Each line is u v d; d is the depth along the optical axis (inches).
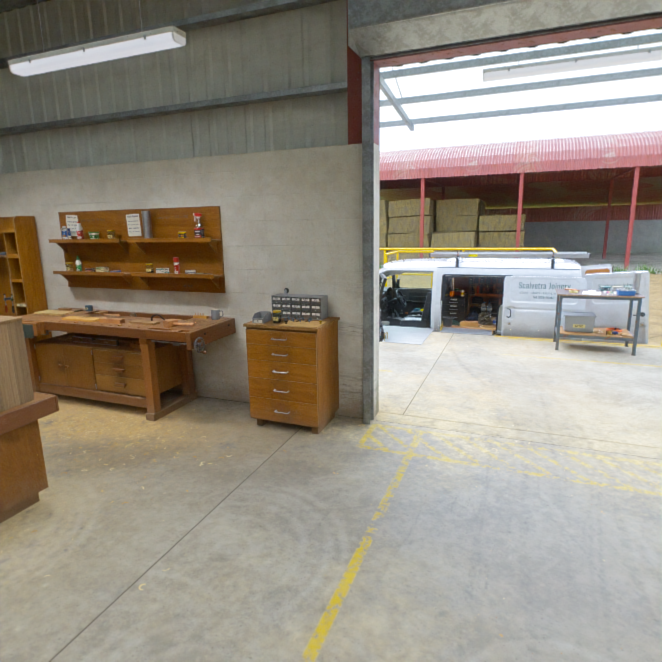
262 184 170.51
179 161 181.33
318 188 163.06
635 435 156.54
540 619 85.37
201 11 173.52
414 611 87.70
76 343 190.77
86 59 131.53
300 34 162.29
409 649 79.92
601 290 261.18
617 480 129.98
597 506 118.46
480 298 352.12
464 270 311.83
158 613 88.45
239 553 104.18
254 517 116.90
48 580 97.34
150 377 172.93
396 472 136.53
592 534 108.01
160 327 170.61
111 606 90.32
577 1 116.14
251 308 182.83
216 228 180.32
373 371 169.03
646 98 201.21
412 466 139.69
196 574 98.16
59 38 199.12
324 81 162.43
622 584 93.11
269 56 167.83
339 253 165.05
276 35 165.42
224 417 178.28
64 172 203.59
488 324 325.70
